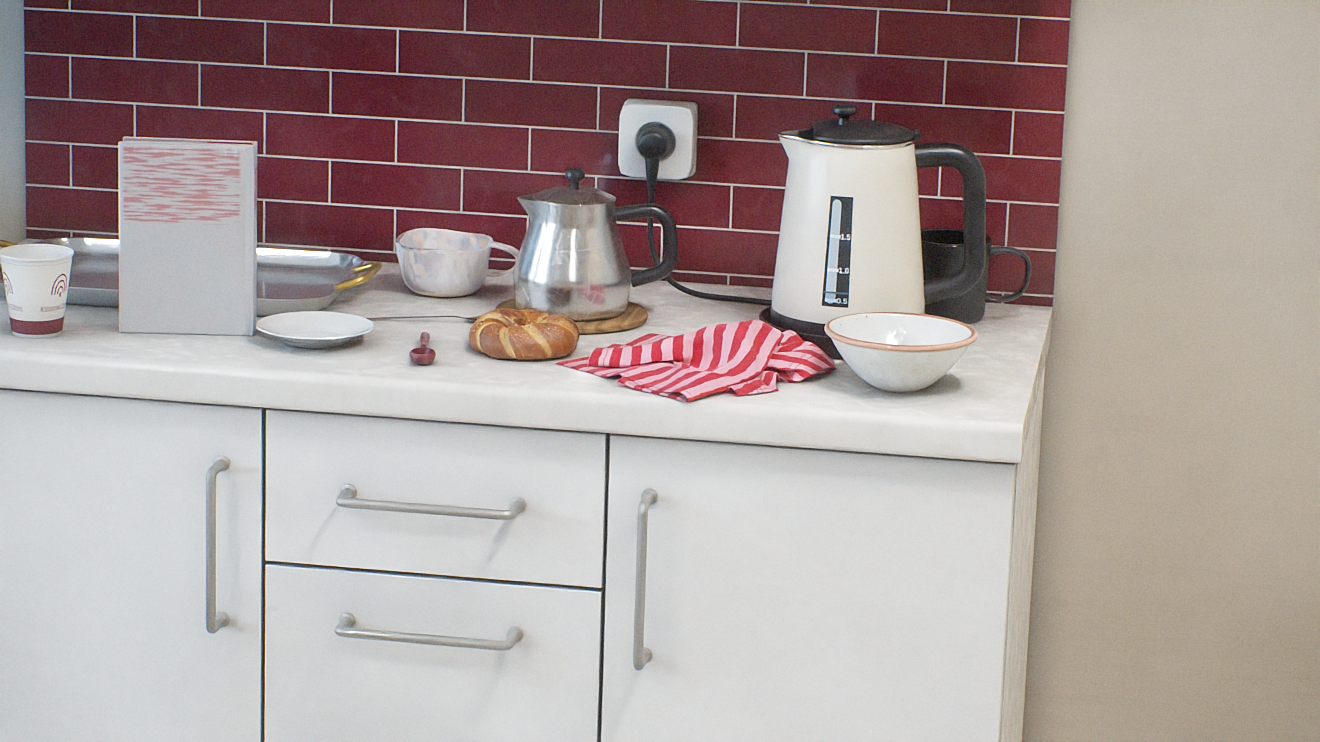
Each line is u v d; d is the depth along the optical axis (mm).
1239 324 3622
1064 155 3612
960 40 3594
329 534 3298
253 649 3339
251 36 3723
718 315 3551
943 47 3599
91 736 3390
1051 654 3741
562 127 3688
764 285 3691
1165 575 3699
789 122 3645
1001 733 3252
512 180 3711
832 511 3208
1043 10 3572
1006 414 3182
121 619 3356
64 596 3360
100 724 3386
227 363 3279
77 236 3811
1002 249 3546
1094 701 3745
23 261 3322
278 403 3260
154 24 3739
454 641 3257
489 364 3309
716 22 3634
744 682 3262
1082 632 3729
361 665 3324
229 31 3726
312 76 3722
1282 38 3545
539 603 3278
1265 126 3569
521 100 3689
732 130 3658
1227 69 3562
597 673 3285
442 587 3291
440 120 3709
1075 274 3639
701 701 3274
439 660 3309
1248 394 3638
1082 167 3612
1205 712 3727
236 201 3357
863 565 3215
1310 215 3583
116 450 3315
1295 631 3689
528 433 3241
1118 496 3687
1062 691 3749
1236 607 3694
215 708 3361
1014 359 3400
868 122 3420
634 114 3635
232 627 3338
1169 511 3682
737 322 3301
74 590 3357
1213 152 3585
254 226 3370
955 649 3219
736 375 3248
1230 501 3668
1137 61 3576
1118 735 3750
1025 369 3360
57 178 3799
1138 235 3618
